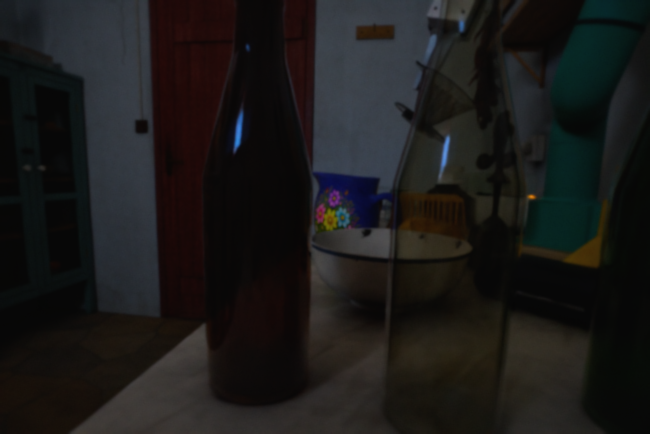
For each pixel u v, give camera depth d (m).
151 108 2.375
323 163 2.248
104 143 2.463
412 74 2.093
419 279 0.315
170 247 2.492
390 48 2.092
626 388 0.239
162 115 2.366
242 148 2.313
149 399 0.215
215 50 2.251
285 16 2.158
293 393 0.225
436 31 0.696
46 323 2.425
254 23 2.175
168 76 2.322
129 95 2.384
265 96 2.244
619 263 0.433
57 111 2.429
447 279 0.328
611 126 0.863
